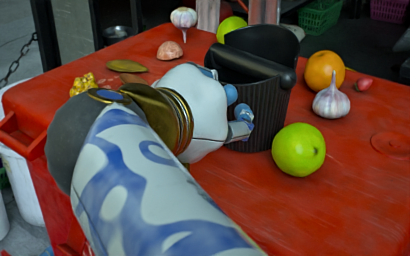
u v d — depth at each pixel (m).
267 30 0.677
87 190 0.233
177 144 0.360
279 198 0.564
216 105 0.419
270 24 0.673
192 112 0.401
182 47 0.993
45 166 0.808
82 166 0.247
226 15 2.009
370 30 2.744
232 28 0.919
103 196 0.220
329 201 0.558
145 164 0.226
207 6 1.591
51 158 0.288
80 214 0.239
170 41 0.937
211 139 0.422
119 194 0.213
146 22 2.171
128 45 1.008
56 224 0.913
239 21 0.929
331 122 0.715
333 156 0.638
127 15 2.063
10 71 1.681
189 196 0.202
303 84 0.830
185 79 0.417
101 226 0.211
